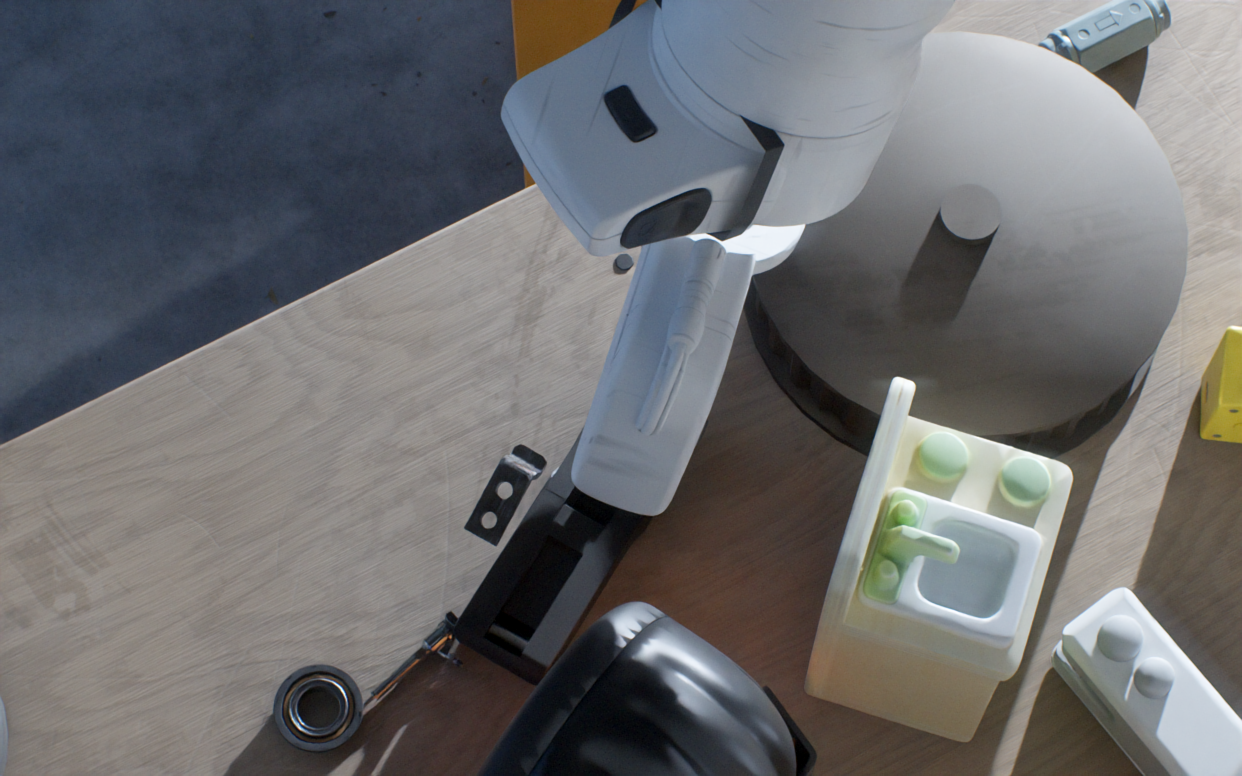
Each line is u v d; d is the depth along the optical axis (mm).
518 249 1112
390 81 2141
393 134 2123
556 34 2144
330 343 1095
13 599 1053
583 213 862
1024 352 1042
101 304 2066
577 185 863
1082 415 1079
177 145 2118
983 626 951
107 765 1029
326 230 2092
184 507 1068
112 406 1084
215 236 2088
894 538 949
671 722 858
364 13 2164
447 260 1110
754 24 835
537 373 1091
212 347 1094
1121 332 1048
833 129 862
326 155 2116
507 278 1107
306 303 1102
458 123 2128
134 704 1038
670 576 1060
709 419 1085
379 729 1035
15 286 2071
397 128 2126
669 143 869
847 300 1049
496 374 1091
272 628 1050
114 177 2106
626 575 1060
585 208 861
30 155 2113
